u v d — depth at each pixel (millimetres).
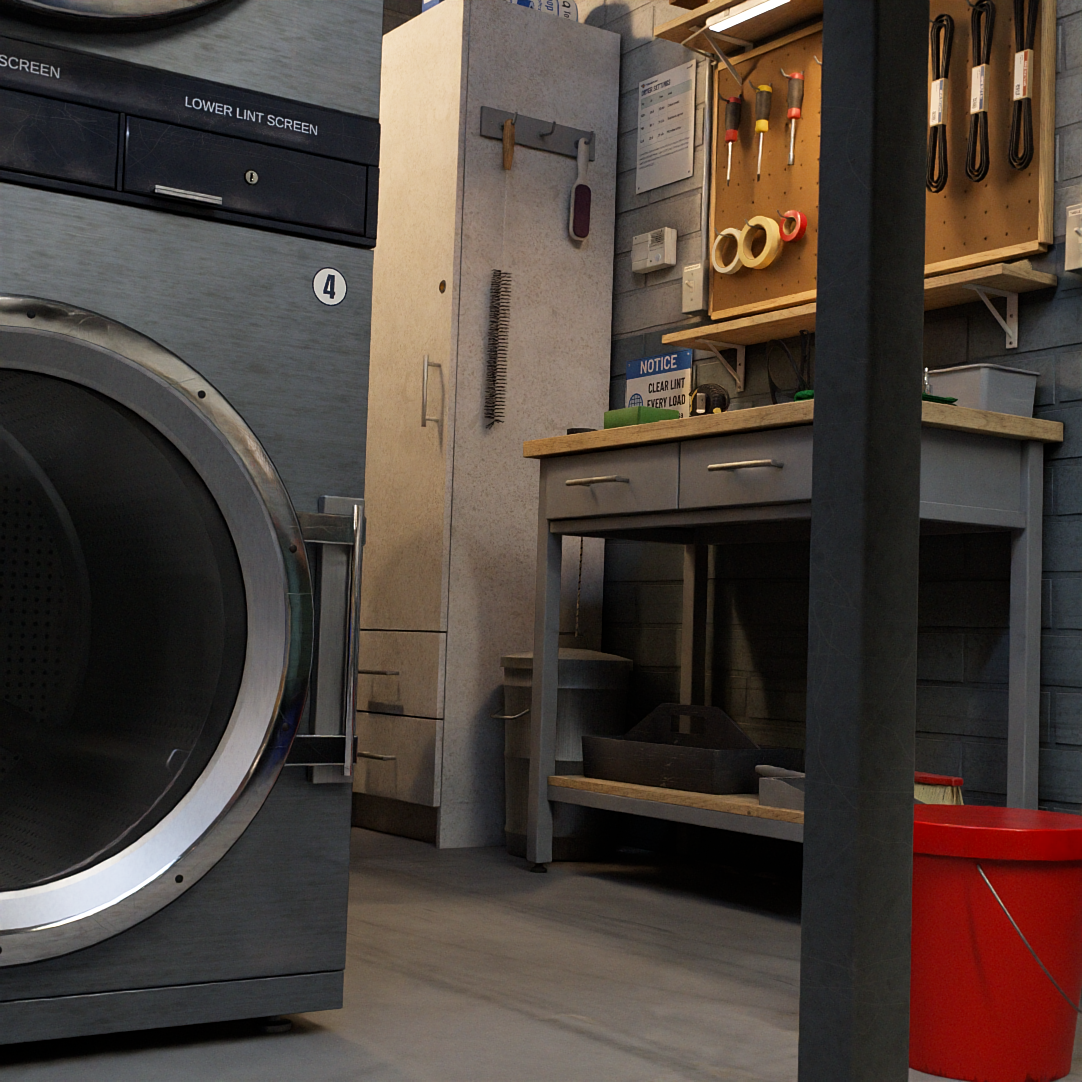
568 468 3430
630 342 4086
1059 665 2978
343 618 1991
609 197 4144
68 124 1831
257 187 1957
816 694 730
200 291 1919
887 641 717
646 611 3969
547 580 3492
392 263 4126
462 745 3853
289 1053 1895
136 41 1884
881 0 728
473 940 2653
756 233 3686
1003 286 3048
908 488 728
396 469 4045
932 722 3214
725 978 2414
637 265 4022
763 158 3682
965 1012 1869
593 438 3330
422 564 3914
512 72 3991
